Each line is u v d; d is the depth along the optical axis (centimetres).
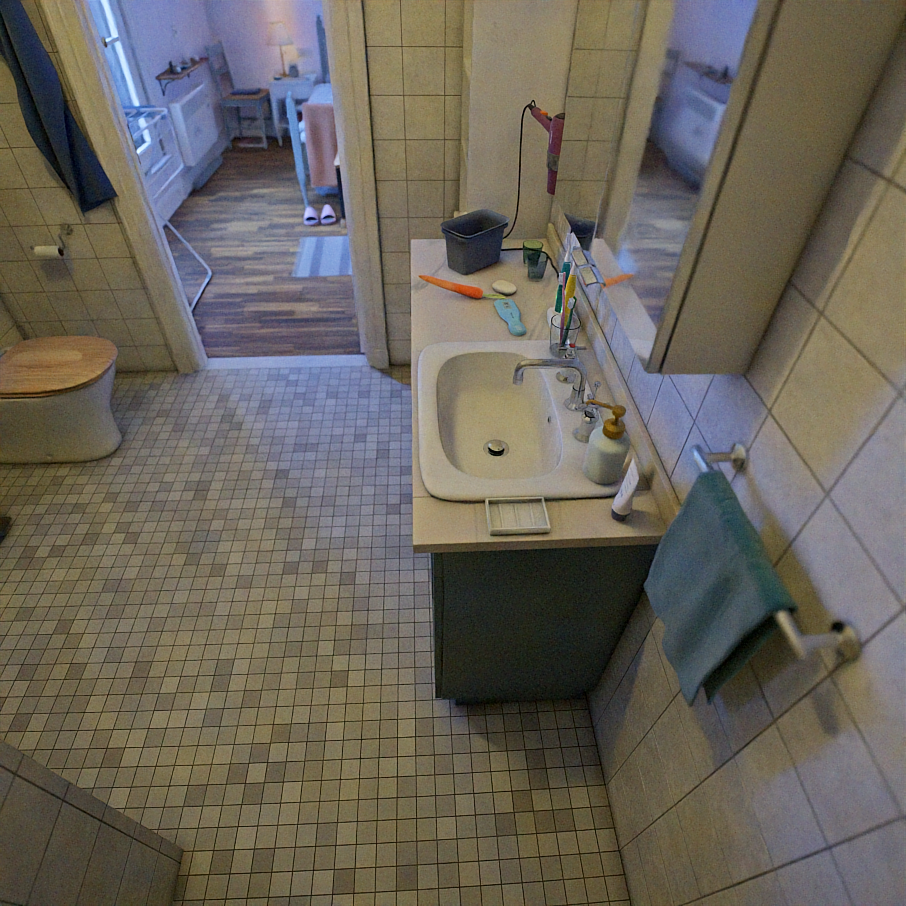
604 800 147.9
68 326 260.2
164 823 141.9
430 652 177.4
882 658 56.7
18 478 227.2
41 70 179.7
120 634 179.3
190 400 264.8
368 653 176.8
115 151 208.3
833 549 63.8
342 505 220.2
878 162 55.2
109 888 104.6
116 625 181.5
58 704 162.7
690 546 83.3
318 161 412.0
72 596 188.7
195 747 155.5
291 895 131.9
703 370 79.9
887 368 55.4
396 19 185.6
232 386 272.9
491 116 174.5
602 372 141.0
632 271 83.1
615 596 122.6
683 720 103.4
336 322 315.9
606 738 149.7
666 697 110.8
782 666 73.6
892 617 55.5
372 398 267.8
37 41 176.0
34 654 173.6
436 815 145.0
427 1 182.6
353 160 216.4
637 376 122.1
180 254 375.5
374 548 205.7
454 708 164.9
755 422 78.7
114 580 193.7
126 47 364.5
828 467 64.3
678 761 105.7
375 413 260.0
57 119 189.7
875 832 57.5
